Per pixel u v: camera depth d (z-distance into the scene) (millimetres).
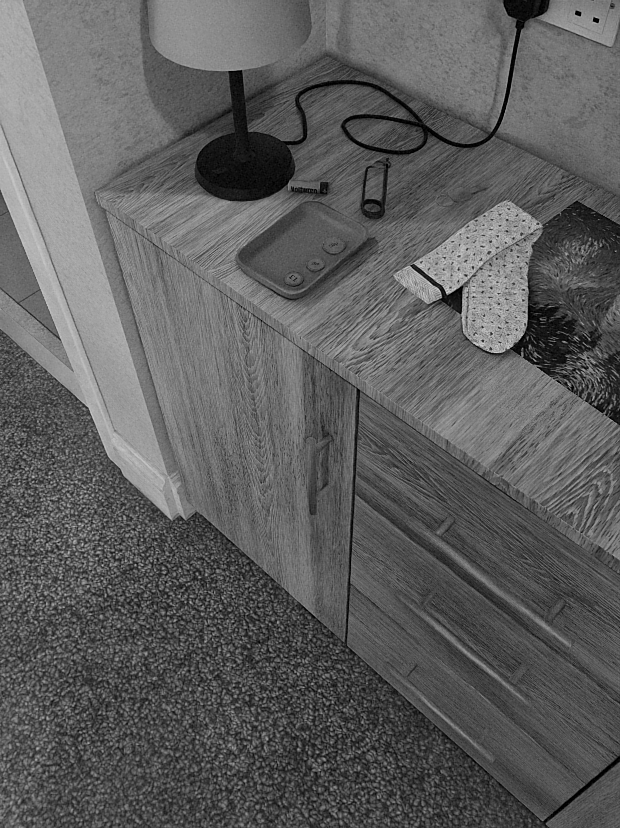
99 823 1300
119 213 966
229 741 1373
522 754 1110
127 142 1000
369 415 831
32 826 1299
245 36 781
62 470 1715
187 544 1602
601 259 890
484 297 836
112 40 902
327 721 1390
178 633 1491
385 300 860
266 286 869
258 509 1285
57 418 1800
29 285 2056
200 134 1051
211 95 1060
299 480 1082
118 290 1137
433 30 1022
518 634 893
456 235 885
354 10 1095
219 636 1486
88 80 908
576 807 1086
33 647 1480
